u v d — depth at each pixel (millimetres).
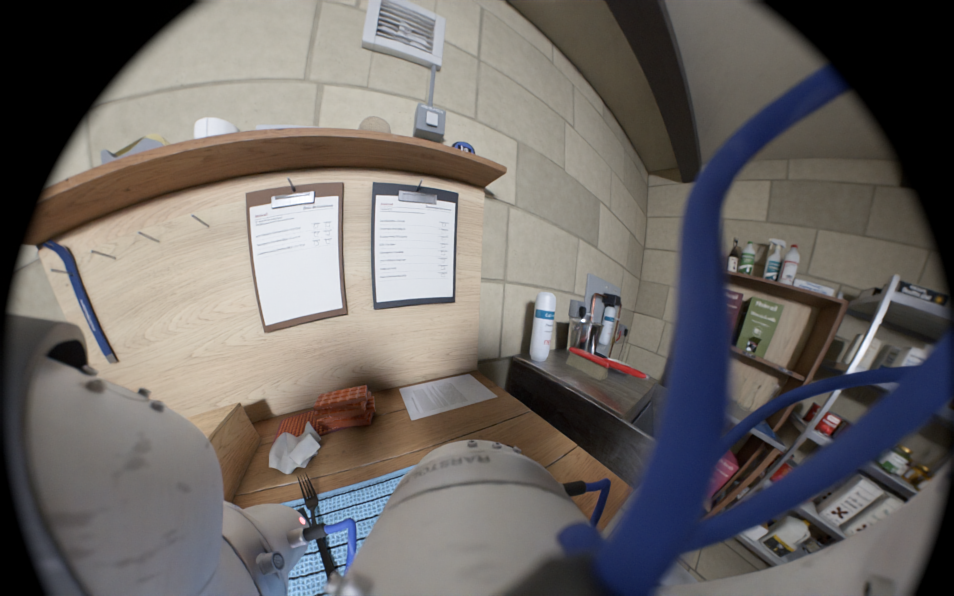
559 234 611
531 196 478
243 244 174
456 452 65
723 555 436
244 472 204
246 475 202
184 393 176
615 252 839
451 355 610
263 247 201
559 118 312
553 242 618
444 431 398
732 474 573
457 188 360
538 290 693
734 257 435
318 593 106
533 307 719
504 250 547
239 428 222
